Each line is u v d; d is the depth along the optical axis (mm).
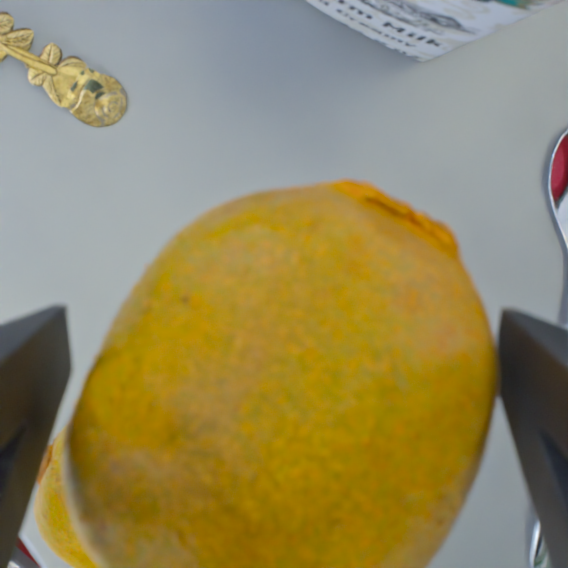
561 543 124
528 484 135
